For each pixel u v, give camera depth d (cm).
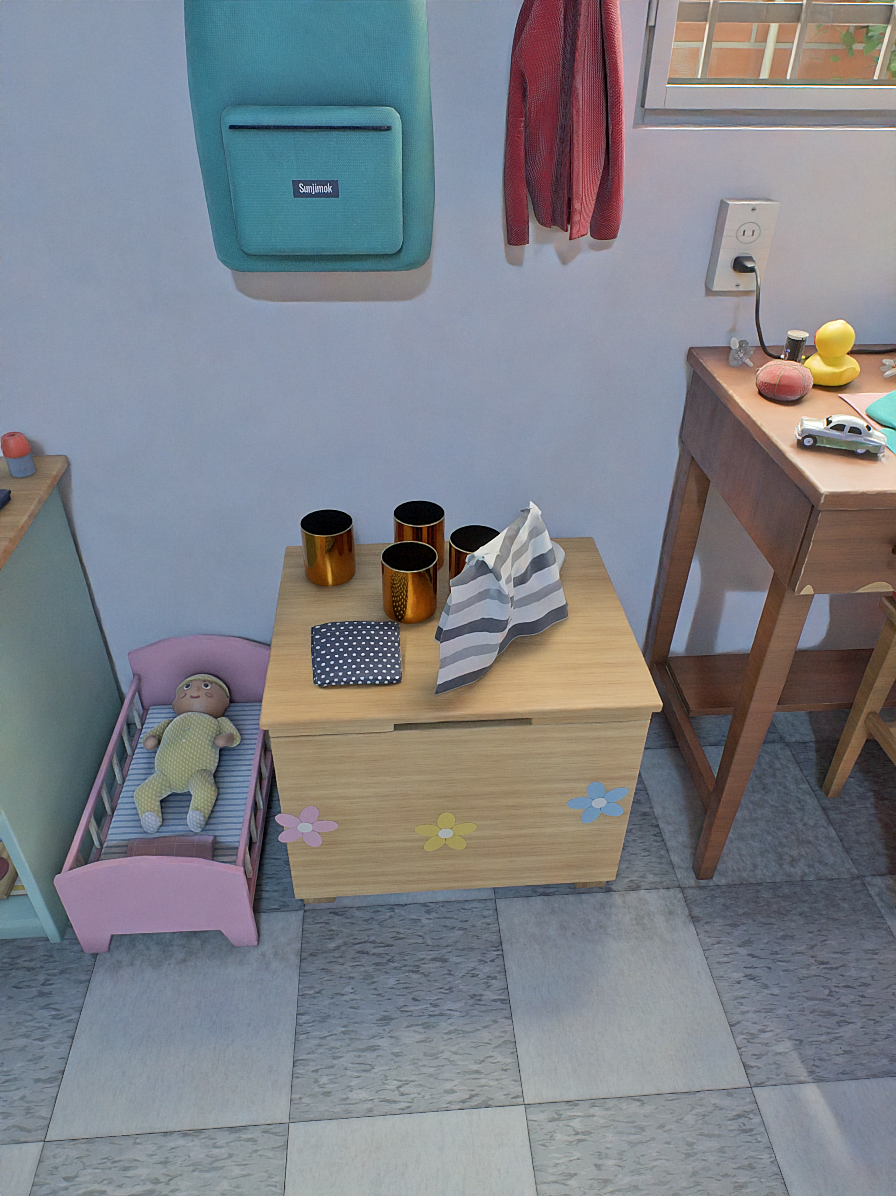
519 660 112.7
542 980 119.4
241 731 144.9
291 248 94.6
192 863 111.3
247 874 122.0
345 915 127.5
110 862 110.9
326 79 86.4
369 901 129.6
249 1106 105.4
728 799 121.6
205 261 112.4
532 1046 111.9
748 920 127.6
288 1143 102.1
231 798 132.7
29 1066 109.0
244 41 83.8
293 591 125.2
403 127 89.7
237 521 136.3
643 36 101.1
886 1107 106.2
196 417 125.3
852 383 110.8
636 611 153.7
